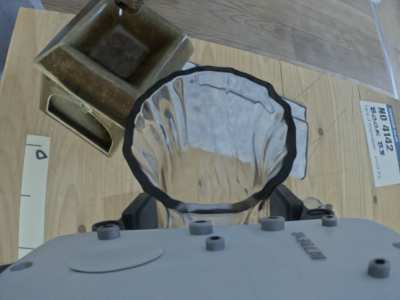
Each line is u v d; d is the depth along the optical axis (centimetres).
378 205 50.1
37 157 31.0
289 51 156.9
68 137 32.8
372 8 208.0
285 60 154.1
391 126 56.3
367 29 196.1
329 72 166.3
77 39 22.2
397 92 193.9
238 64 44.1
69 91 23.3
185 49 26.4
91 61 22.1
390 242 6.5
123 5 24.2
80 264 6.3
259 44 149.4
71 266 6.3
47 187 30.8
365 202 48.8
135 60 26.0
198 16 138.6
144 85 23.2
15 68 31.8
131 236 8.5
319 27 172.6
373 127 53.6
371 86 181.1
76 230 31.1
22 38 32.8
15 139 30.5
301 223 8.8
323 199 45.0
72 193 31.7
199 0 141.1
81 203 31.9
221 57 43.2
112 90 22.8
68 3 115.1
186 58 27.4
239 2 151.0
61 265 6.4
